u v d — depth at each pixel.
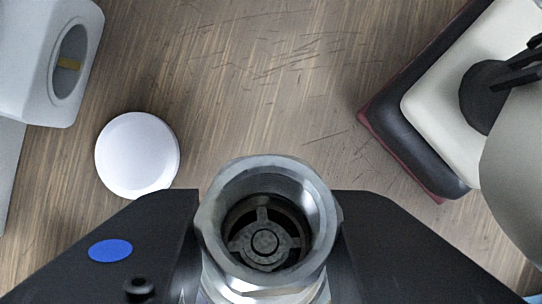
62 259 0.101
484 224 0.308
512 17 0.233
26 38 0.209
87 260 0.101
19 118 0.214
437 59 0.263
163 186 0.297
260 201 0.146
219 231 0.127
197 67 0.308
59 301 0.087
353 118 0.308
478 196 0.307
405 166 0.296
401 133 0.264
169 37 0.308
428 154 0.263
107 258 0.102
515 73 0.100
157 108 0.308
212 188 0.120
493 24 0.233
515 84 0.099
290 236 0.169
